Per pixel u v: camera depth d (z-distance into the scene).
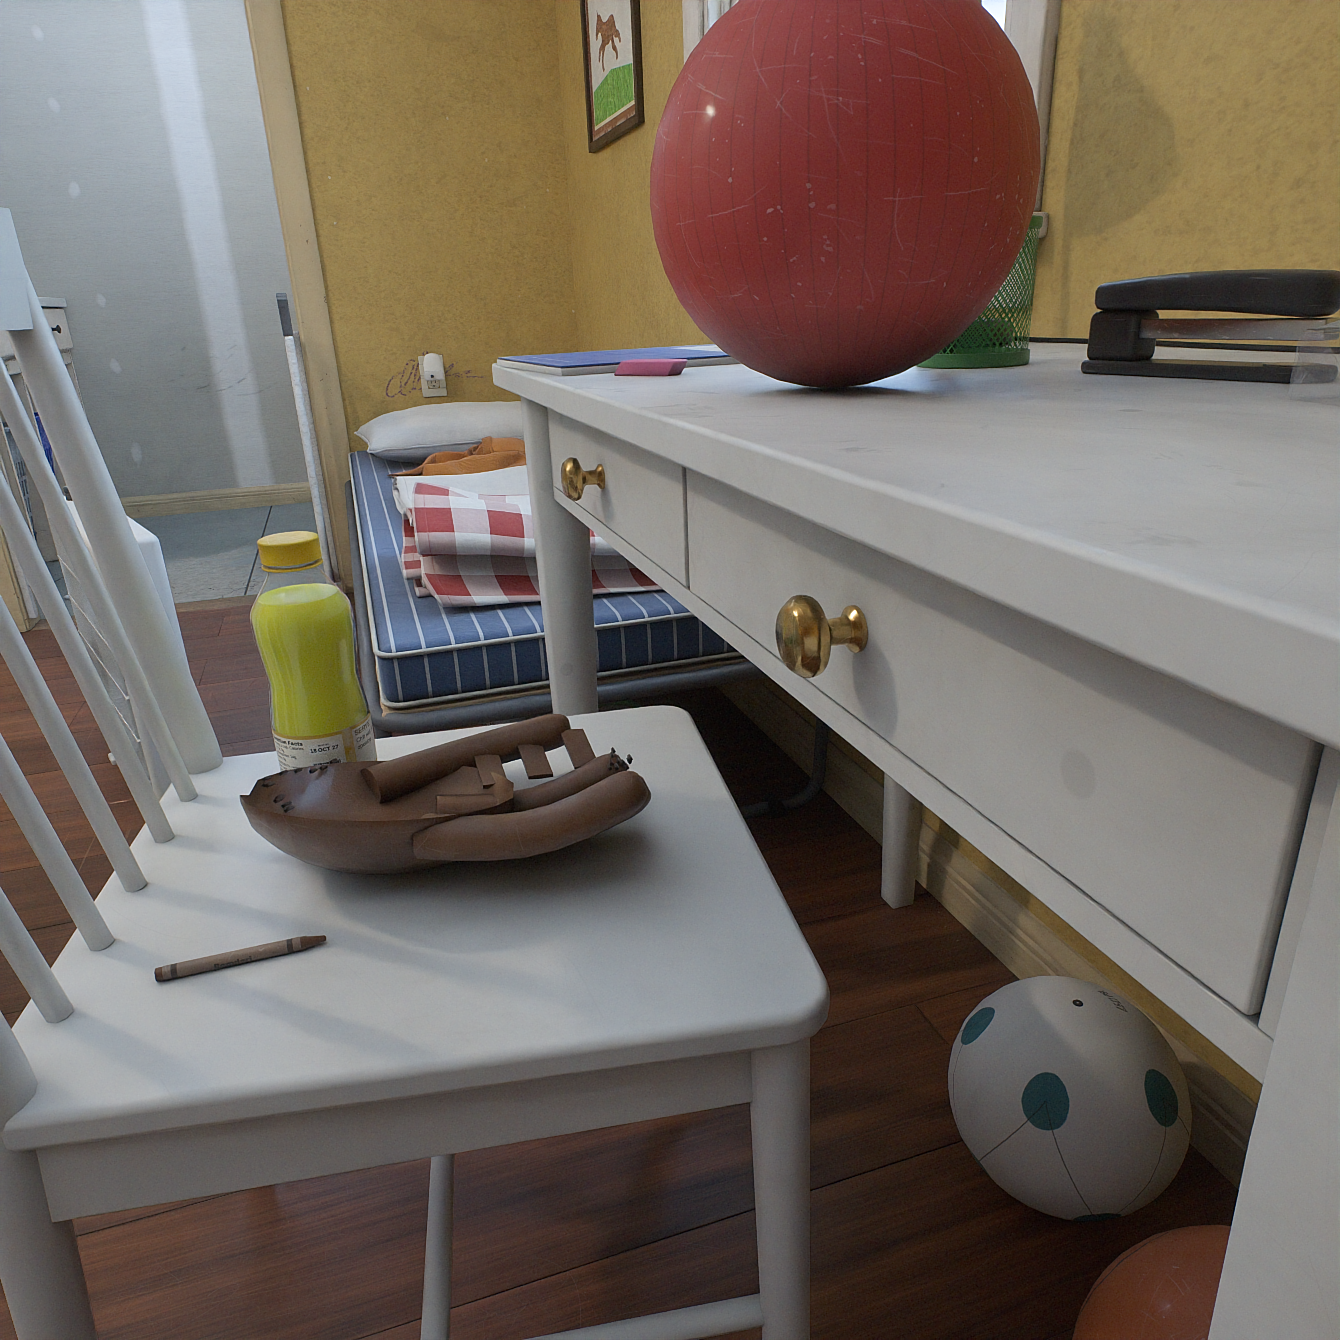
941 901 1.340
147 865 0.659
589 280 2.680
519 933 0.571
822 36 0.443
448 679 1.162
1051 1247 0.857
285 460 4.313
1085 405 0.452
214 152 3.848
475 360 2.839
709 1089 0.530
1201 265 0.808
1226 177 0.774
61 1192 0.478
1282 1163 0.214
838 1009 1.153
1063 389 0.524
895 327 0.500
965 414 0.438
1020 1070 0.823
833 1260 0.853
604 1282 0.843
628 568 1.335
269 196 3.956
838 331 0.500
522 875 0.629
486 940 0.566
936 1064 1.064
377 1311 0.826
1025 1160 0.811
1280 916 0.225
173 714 0.767
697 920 0.576
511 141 2.674
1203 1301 0.588
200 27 3.700
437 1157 0.722
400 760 0.698
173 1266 0.873
